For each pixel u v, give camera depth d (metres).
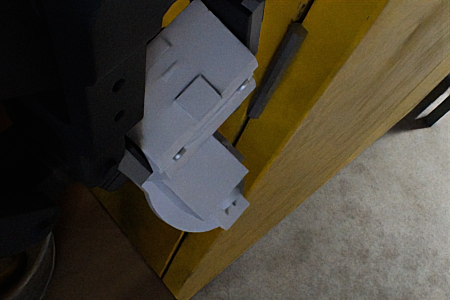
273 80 0.321
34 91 0.066
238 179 0.209
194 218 0.242
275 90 0.337
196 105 0.129
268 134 0.368
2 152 0.096
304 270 1.302
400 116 1.356
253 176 0.413
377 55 0.341
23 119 0.100
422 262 1.423
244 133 0.392
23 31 0.054
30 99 0.083
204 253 0.580
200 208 0.204
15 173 0.094
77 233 0.309
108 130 0.078
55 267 0.295
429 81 1.026
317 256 1.335
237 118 0.388
